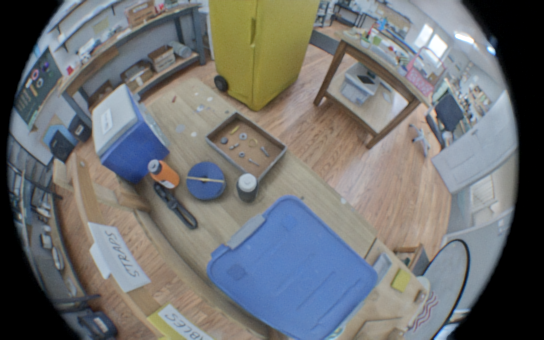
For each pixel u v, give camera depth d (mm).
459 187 1145
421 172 1442
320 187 407
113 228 127
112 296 584
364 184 1296
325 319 166
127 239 898
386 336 183
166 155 401
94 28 503
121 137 250
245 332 705
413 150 1573
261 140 444
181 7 930
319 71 1936
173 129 439
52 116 575
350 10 2938
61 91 416
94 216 106
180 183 377
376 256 365
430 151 1645
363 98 1269
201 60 1693
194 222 329
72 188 108
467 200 1359
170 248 295
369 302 293
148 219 309
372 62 865
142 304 75
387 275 333
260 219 232
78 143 1157
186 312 728
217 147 392
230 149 422
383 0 1987
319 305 181
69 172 103
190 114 466
